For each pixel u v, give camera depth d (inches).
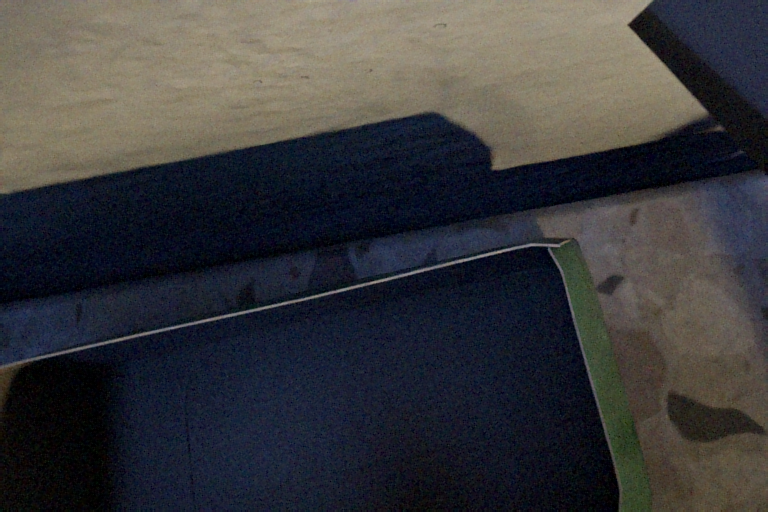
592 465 8.83
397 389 9.34
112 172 8.48
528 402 9.12
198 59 6.43
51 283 12.55
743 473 8.71
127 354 9.34
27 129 7.16
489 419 9.12
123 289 10.15
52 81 6.39
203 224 10.82
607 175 11.73
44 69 6.19
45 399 8.75
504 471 8.93
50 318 10.09
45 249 10.76
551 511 8.74
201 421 9.43
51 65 6.15
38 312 10.14
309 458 9.17
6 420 7.97
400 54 6.92
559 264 6.91
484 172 10.61
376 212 11.64
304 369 9.52
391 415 9.24
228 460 9.25
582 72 7.94
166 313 9.97
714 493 8.67
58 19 5.57
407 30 6.53
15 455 8.03
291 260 10.06
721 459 8.78
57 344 9.97
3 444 7.83
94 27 5.74
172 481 9.21
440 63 7.22
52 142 7.51
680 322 9.32
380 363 9.46
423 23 6.46
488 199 11.94
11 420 8.08
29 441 8.32
